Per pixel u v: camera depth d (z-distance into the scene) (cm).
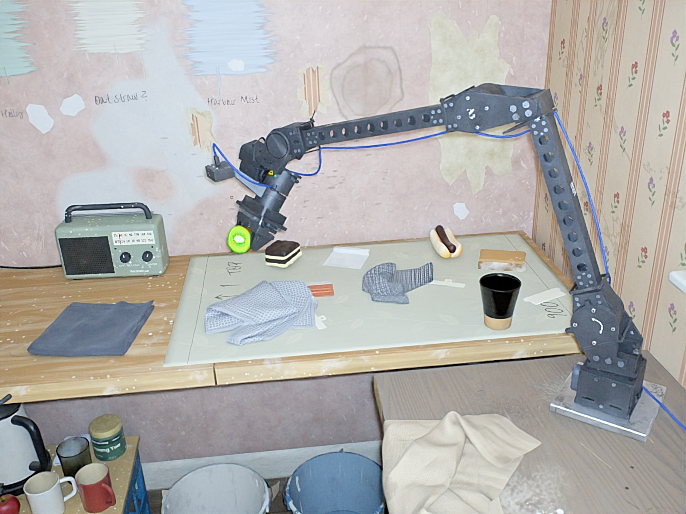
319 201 180.7
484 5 164.6
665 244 123.5
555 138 103.3
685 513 93.5
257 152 132.5
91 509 163.3
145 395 199.8
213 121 169.1
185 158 172.2
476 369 127.1
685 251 117.4
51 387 129.3
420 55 167.8
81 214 168.1
